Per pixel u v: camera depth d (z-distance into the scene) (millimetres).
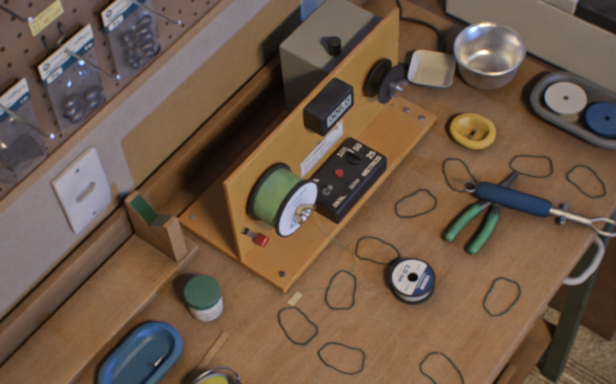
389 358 1368
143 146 1454
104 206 1431
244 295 1435
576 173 1522
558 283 1422
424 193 1516
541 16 1714
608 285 2151
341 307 1416
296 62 1478
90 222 1441
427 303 1412
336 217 1463
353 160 1495
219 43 1482
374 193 1521
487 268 1438
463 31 1614
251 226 1417
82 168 1343
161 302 1436
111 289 1435
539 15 1715
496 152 1552
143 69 1322
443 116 1597
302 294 1431
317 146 1462
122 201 1481
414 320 1398
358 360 1369
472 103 1608
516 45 1611
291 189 1342
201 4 1356
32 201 1308
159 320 1420
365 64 1457
